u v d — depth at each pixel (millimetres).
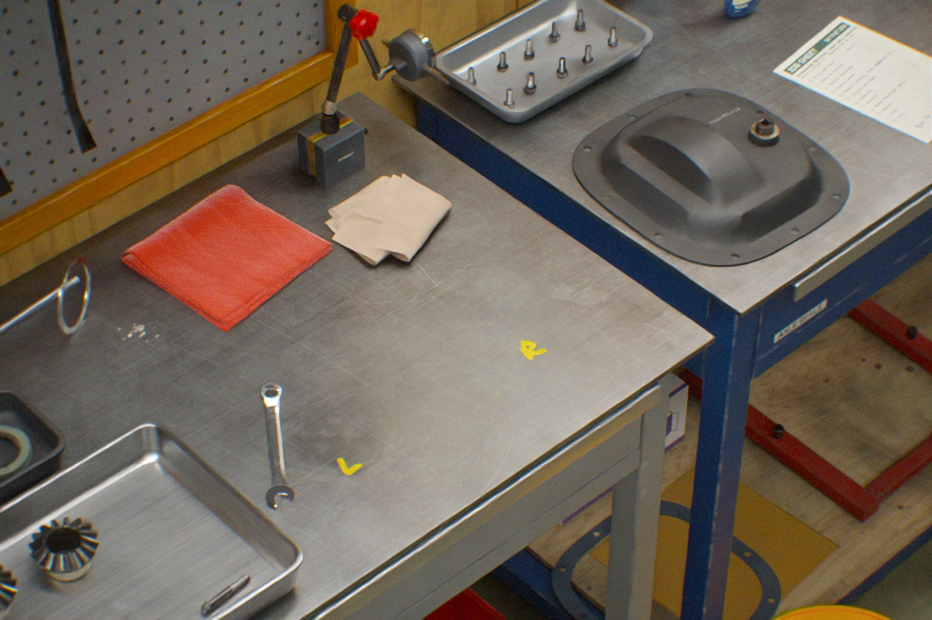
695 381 3230
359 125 2446
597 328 2284
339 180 2458
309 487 2120
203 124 2378
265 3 2366
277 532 2024
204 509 2095
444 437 2169
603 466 2313
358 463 2144
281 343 2268
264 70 2423
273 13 2383
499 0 2681
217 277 2334
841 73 2608
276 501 2107
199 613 2000
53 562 2003
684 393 3125
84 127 2166
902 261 2581
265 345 2266
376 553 2059
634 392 2216
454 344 2267
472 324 2289
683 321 2292
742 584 2992
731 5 2682
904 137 2521
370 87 2597
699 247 2374
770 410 3237
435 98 2573
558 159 2489
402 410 2197
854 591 3010
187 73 2337
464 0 2635
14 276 2342
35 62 2206
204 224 2391
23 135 2218
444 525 2091
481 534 2209
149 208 2427
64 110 2238
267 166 2481
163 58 2300
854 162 2486
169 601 2011
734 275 2345
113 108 2287
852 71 2611
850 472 3145
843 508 3094
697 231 2378
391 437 2169
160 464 2138
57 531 2033
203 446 2160
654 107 2556
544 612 3011
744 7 2686
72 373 2235
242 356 2254
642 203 2418
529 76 2561
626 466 2348
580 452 2193
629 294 2323
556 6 2682
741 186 2393
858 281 2525
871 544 3044
